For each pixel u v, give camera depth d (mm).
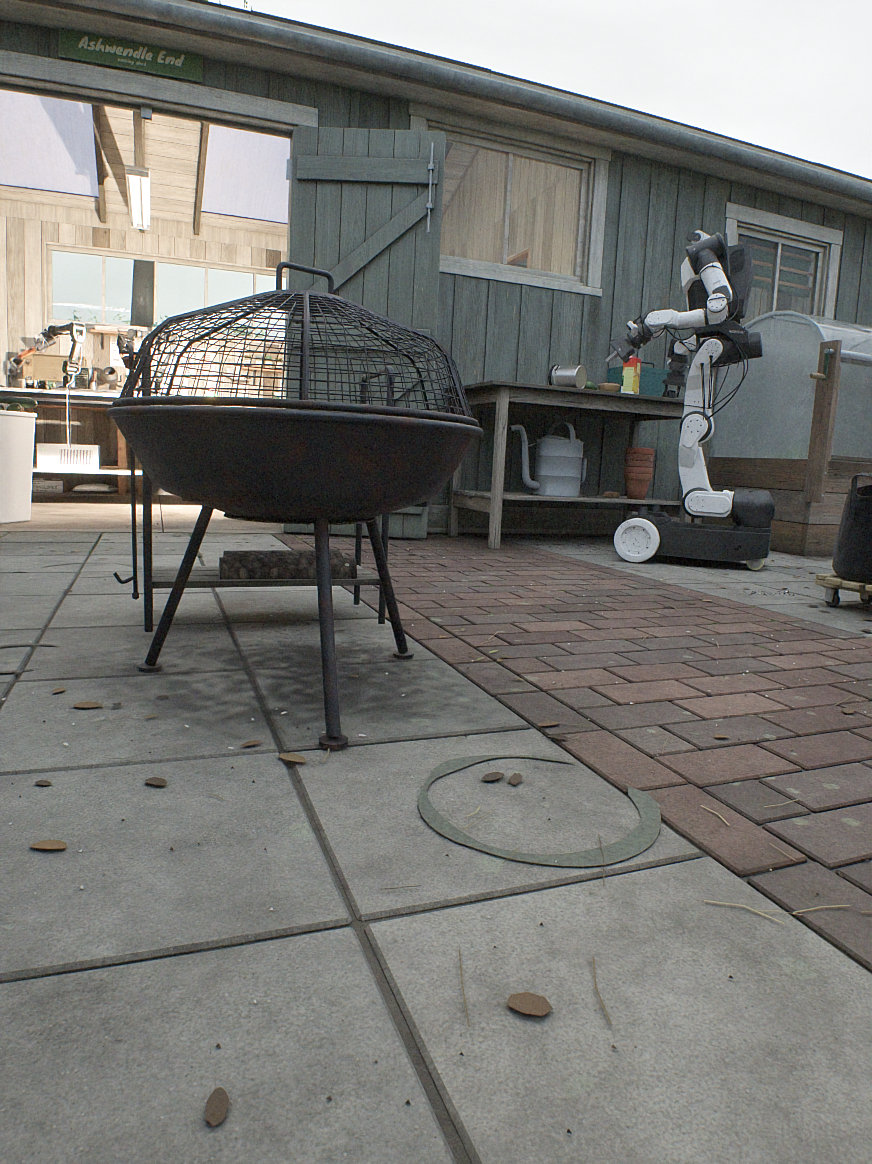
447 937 636
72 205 6228
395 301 3580
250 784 913
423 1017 540
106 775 912
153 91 3243
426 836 811
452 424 1075
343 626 1798
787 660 1669
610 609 2177
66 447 5308
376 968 600
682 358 3803
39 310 6297
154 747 1011
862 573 2253
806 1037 531
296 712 1179
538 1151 433
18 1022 505
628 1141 441
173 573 1718
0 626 1621
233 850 758
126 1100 449
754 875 767
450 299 3926
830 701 1370
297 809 855
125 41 3157
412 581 2510
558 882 735
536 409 4127
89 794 859
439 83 3478
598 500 3784
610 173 4139
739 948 635
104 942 600
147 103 3266
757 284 4814
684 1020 547
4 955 574
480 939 635
